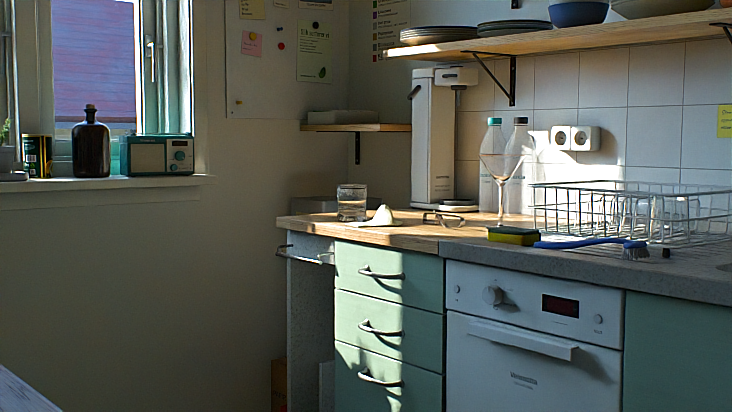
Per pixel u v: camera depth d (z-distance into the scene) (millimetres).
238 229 2757
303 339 2354
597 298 1490
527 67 2340
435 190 2505
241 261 2773
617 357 1469
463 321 1764
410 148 2759
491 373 1708
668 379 1389
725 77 1895
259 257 2816
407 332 1902
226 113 2690
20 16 2354
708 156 1936
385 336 1907
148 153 2451
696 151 1958
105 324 2493
